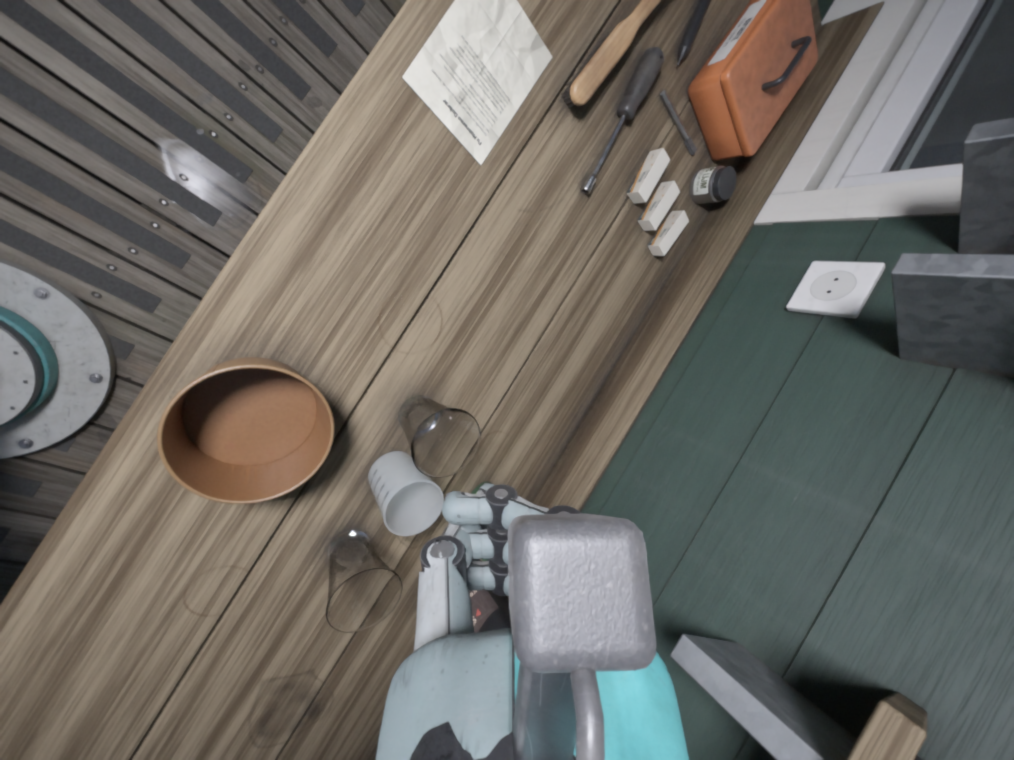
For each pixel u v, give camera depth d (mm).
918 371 442
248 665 530
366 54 1093
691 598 490
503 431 649
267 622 526
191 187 979
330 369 476
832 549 424
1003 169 368
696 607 483
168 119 922
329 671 603
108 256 937
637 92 565
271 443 456
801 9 627
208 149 975
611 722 82
